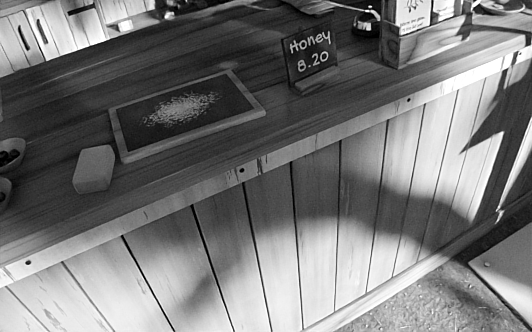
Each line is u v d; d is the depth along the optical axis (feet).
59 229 1.982
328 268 3.721
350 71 2.729
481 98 3.378
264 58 2.970
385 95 2.581
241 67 2.902
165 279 2.749
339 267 3.818
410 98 2.826
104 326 2.729
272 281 3.398
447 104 3.178
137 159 2.242
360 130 2.768
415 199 3.789
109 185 2.093
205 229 2.666
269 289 3.448
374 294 4.483
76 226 2.024
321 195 3.043
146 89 2.814
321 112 2.412
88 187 2.049
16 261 1.959
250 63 2.934
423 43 2.680
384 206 3.580
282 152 2.533
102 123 2.560
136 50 3.326
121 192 2.072
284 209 2.931
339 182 3.078
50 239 1.988
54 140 2.482
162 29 3.585
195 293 2.994
